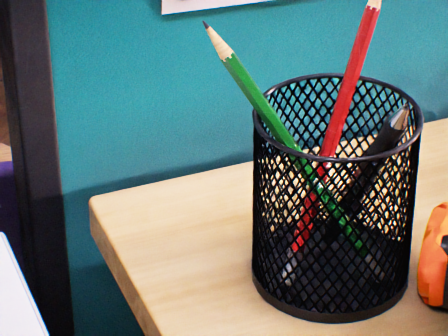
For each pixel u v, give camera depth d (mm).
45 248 803
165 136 796
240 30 778
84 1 729
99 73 756
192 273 706
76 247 814
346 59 818
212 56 780
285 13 784
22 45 726
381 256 656
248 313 678
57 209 791
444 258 655
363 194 670
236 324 671
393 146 630
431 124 835
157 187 776
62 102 757
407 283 693
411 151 636
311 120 700
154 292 693
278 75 805
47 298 823
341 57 816
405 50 832
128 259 717
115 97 769
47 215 791
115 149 788
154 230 740
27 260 828
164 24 756
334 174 720
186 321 673
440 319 674
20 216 818
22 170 776
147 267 711
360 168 620
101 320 852
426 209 756
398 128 614
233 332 666
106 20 741
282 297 674
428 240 659
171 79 777
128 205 760
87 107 765
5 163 1231
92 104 765
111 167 793
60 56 741
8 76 755
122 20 744
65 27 733
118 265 725
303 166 624
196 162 815
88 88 759
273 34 788
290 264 659
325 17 796
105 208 758
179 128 797
